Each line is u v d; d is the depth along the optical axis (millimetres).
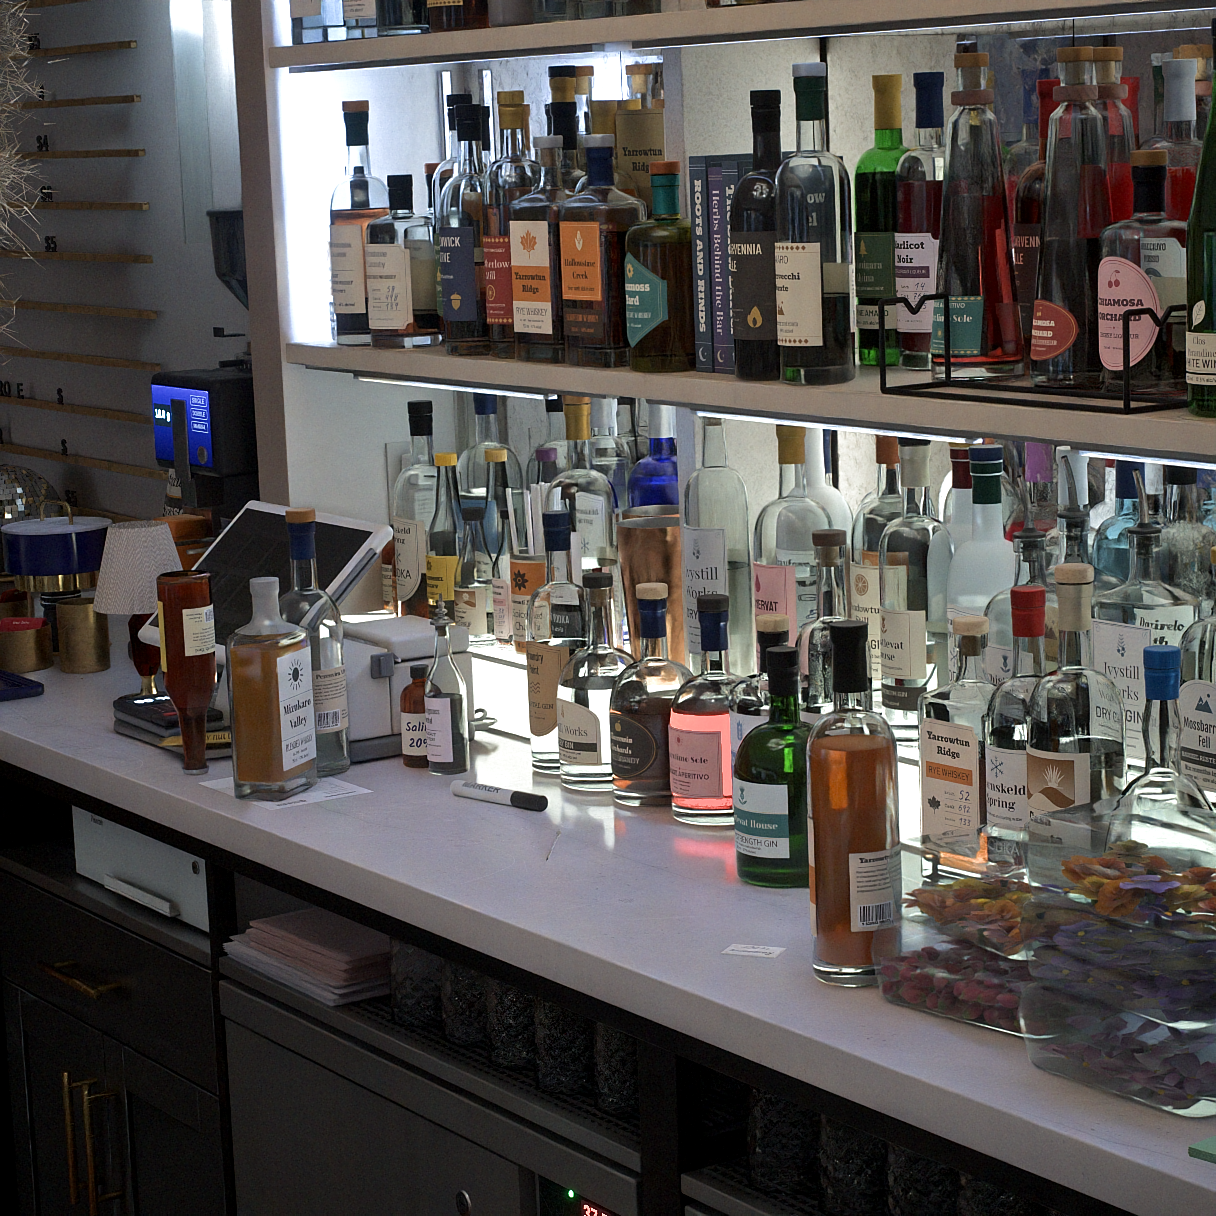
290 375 3815
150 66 4698
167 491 4472
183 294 4701
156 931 3441
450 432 3958
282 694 3212
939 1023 2362
